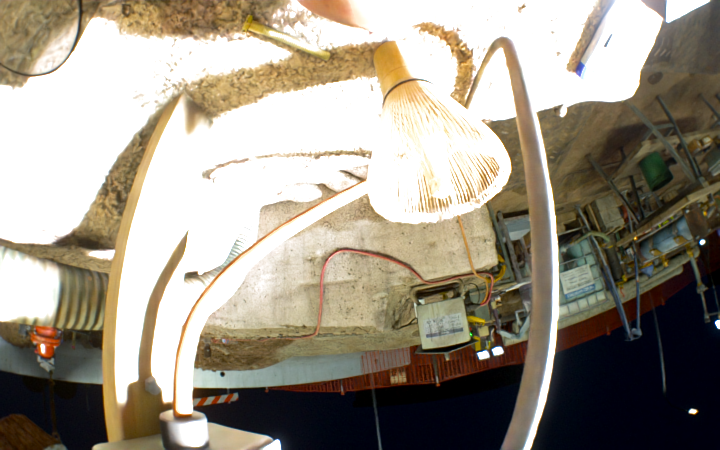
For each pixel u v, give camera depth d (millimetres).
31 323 66
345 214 1009
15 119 53
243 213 264
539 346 52
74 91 86
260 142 210
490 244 868
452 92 182
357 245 965
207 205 214
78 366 2234
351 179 964
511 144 1571
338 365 5611
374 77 166
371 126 211
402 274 923
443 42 141
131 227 99
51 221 90
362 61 153
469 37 137
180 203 135
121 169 134
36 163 73
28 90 56
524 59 150
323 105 185
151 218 112
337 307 906
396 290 1063
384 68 133
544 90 175
